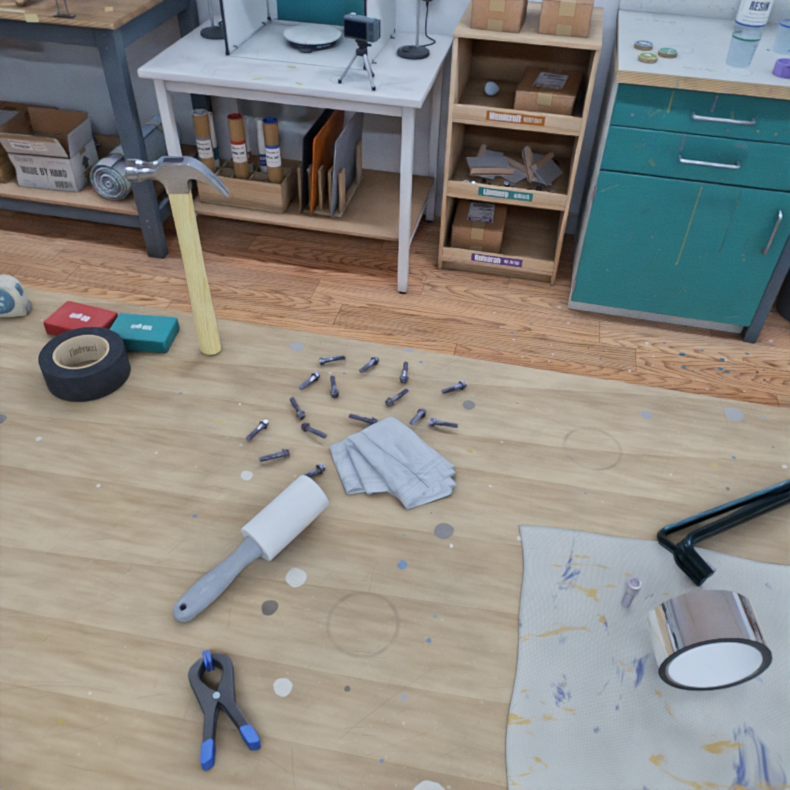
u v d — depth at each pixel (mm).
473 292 2842
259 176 2810
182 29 2914
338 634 833
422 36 2735
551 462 1035
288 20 2784
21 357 1175
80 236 3074
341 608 857
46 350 1115
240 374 1157
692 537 900
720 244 2417
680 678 786
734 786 722
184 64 2456
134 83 3184
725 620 730
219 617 845
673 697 787
